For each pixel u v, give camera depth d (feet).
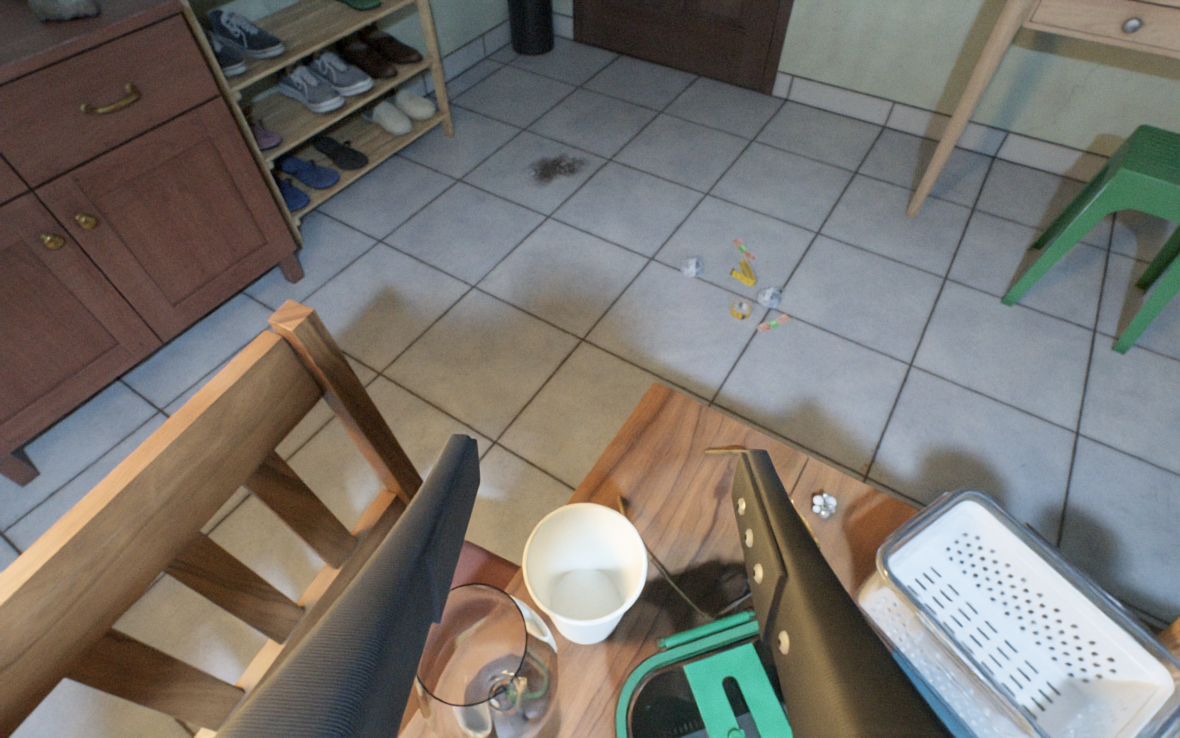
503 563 2.763
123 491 1.490
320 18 6.065
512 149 7.586
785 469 1.981
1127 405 5.039
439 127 7.939
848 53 7.420
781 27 7.622
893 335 5.561
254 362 1.731
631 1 8.506
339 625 0.211
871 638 0.211
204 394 1.663
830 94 7.860
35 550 1.391
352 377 2.003
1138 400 5.069
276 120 6.170
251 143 5.552
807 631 0.217
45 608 1.399
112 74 4.006
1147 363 5.309
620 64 8.950
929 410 5.040
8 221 3.871
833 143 7.547
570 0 9.027
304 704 0.184
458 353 5.514
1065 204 6.713
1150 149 4.790
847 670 0.200
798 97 8.113
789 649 0.232
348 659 0.199
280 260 5.860
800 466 1.987
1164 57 5.895
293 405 1.894
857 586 1.742
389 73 6.611
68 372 4.587
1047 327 5.591
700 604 1.718
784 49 7.803
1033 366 5.310
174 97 4.377
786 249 6.325
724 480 1.960
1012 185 6.946
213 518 4.544
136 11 3.986
